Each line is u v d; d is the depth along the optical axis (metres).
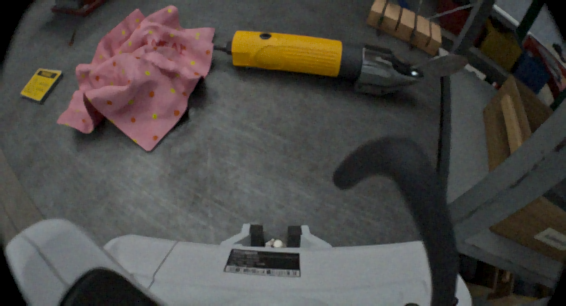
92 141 0.225
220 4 0.374
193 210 0.206
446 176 0.318
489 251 0.259
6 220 0.807
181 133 0.241
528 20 0.568
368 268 0.125
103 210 0.192
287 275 0.119
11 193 0.894
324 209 0.219
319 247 0.160
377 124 0.274
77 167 0.208
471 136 0.357
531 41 0.621
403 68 0.262
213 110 0.259
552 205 0.188
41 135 0.218
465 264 0.555
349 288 0.112
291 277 0.118
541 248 0.247
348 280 0.116
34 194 0.182
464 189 0.304
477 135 0.361
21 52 0.301
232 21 0.347
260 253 0.137
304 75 0.299
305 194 0.224
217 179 0.222
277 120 0.261
